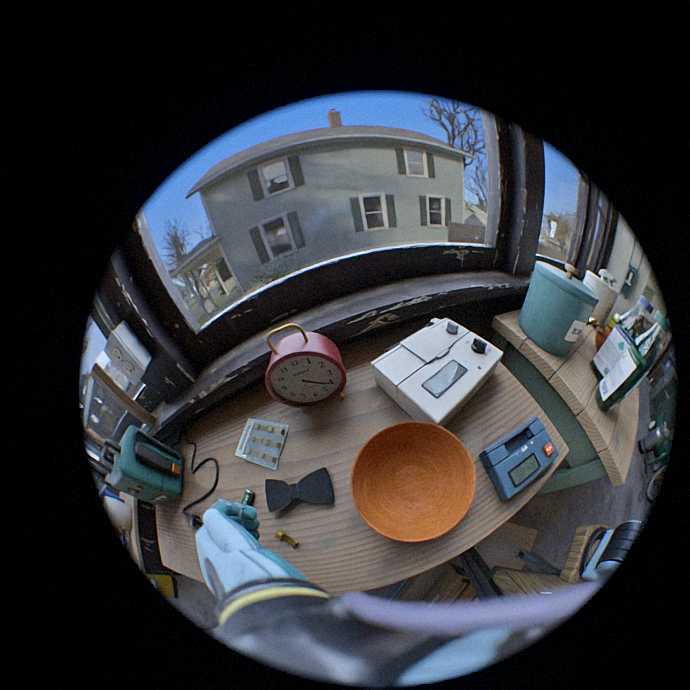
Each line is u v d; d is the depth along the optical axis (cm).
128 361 8.5
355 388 28.1
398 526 13.7
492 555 45.8
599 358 19.3
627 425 11.6
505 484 14.6
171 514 13.6
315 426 24.9
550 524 52.5
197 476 20.2
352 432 23.8
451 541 13.9
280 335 26.9
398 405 25.4
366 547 14.7
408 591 42.7
